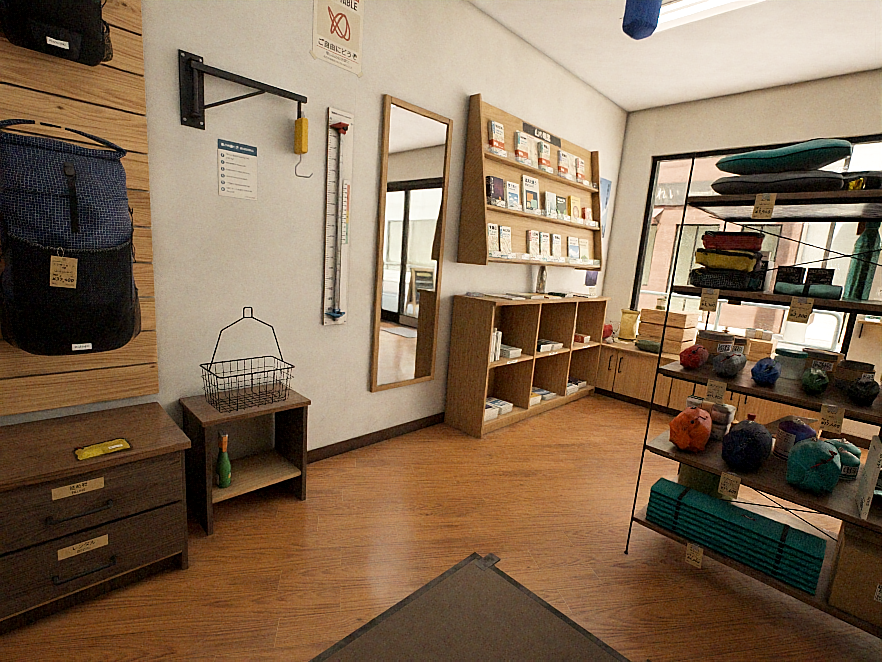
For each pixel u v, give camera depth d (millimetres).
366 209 2191
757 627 1393
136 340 1582
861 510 1235
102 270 1259
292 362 2057
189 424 1688
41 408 1430
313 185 1972
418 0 2183
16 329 1211
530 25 2608
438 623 1312
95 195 1212
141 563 1338
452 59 2405
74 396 1485
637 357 3506
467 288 2838
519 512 1928
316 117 1924
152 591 1356
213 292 1756
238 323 1848
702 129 3536
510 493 2078
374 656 1191
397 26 2126
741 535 1446
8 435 1310
